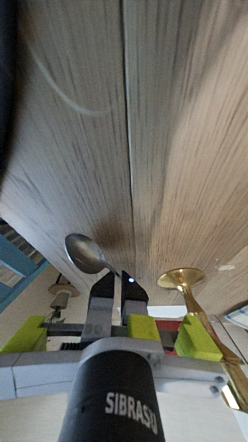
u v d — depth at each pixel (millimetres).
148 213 99
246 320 254
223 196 88
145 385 57
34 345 74
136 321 79
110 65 51
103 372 57
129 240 123
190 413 614
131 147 68
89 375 58
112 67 51
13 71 51
